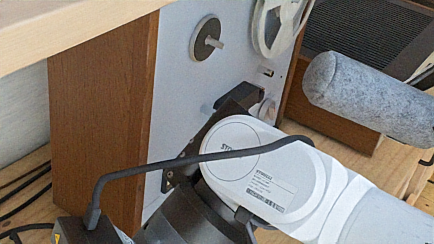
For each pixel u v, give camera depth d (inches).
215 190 18.50
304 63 40.43
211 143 18.06
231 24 29.01
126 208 29.01
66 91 27.58
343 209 16.38
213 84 30.31
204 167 17.89
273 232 33.95
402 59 42.47
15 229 30.56
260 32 30.52
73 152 29.51
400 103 23.61
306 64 40.37
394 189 38.76
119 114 26.08
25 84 33.85
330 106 23.21
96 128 27.52
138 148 26.38
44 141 37.56
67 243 16.53
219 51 29.21
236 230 18.48
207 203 18.55
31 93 34.59
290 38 34.67
